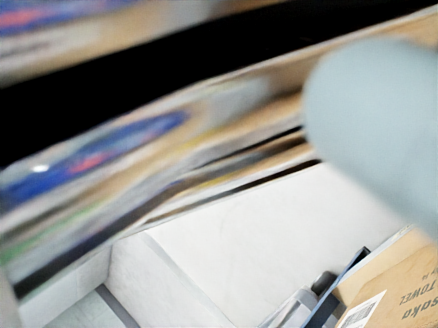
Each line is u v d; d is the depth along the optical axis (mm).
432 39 154
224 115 91
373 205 858
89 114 72
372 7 150
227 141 103
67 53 51
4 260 65
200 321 1869
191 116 80
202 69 90
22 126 78
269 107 103
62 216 69
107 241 103
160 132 75
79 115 71
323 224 991
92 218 79
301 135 151
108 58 85
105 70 86
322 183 926
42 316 2174
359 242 938
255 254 1268
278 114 110
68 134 67
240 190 182
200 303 1765
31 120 79
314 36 113
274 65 95
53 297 2089
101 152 65
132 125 70
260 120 105
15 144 63
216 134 96
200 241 1481
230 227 1292
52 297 2078
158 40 93
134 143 71
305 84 106
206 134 93
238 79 88
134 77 95
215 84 85
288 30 123
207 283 1616
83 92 85
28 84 73
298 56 100
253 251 1268
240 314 1548
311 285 997
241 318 1559
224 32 105
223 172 126
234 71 91
